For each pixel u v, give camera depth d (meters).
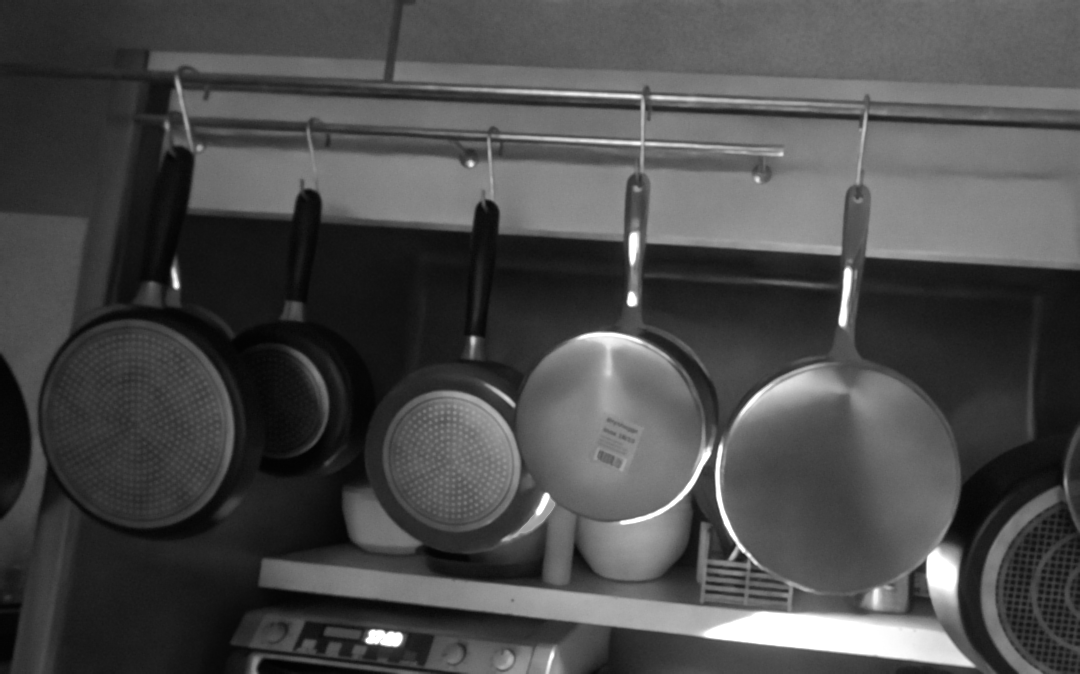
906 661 1.220
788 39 0.627
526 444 0.544
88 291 0.722
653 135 0.725
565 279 1.334
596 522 1.025
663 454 0.534
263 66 0.733
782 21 0.602
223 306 0.877
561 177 0.729
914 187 0.698
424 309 1.350
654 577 1.081
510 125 0.739
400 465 0.645
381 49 0.703
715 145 0.655
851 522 0.531
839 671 1.228
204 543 0.879
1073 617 0.520
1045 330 1.235
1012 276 1.184
